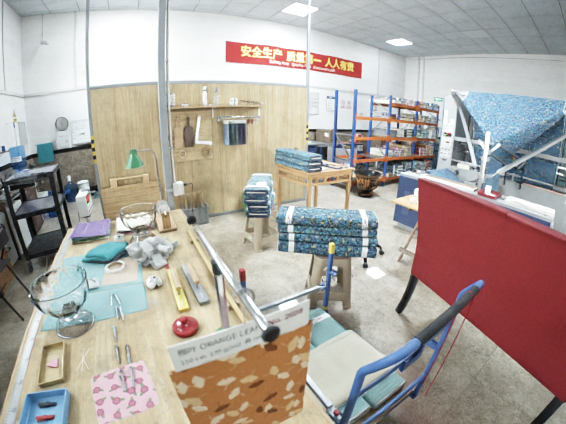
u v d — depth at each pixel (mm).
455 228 1412
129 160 1462
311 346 1408
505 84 5724
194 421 352
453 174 3805
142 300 947
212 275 1142
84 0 3290
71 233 1467
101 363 642
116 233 1503
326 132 6886
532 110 2515
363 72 7631
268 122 3916
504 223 1056
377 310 2042
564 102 2237
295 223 1943
